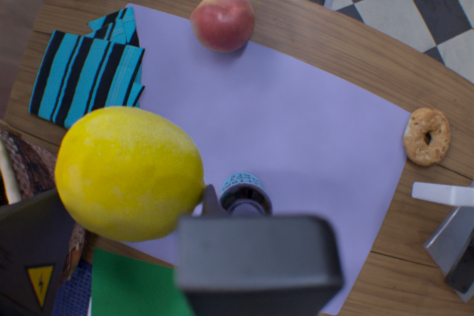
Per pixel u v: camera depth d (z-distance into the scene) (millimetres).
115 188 112
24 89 429
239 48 401
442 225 435
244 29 367
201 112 432
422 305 451
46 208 119
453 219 429
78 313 443
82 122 119
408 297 449
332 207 439
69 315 443
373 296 448
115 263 437
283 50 431
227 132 433
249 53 429
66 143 116
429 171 440
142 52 424
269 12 428
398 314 450
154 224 124
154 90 430
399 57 432
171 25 426
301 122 434
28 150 330
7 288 86
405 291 449
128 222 118
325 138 435
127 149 115
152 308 435
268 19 428
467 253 422
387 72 433
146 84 429
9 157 291
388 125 435
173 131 132
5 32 507
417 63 433
